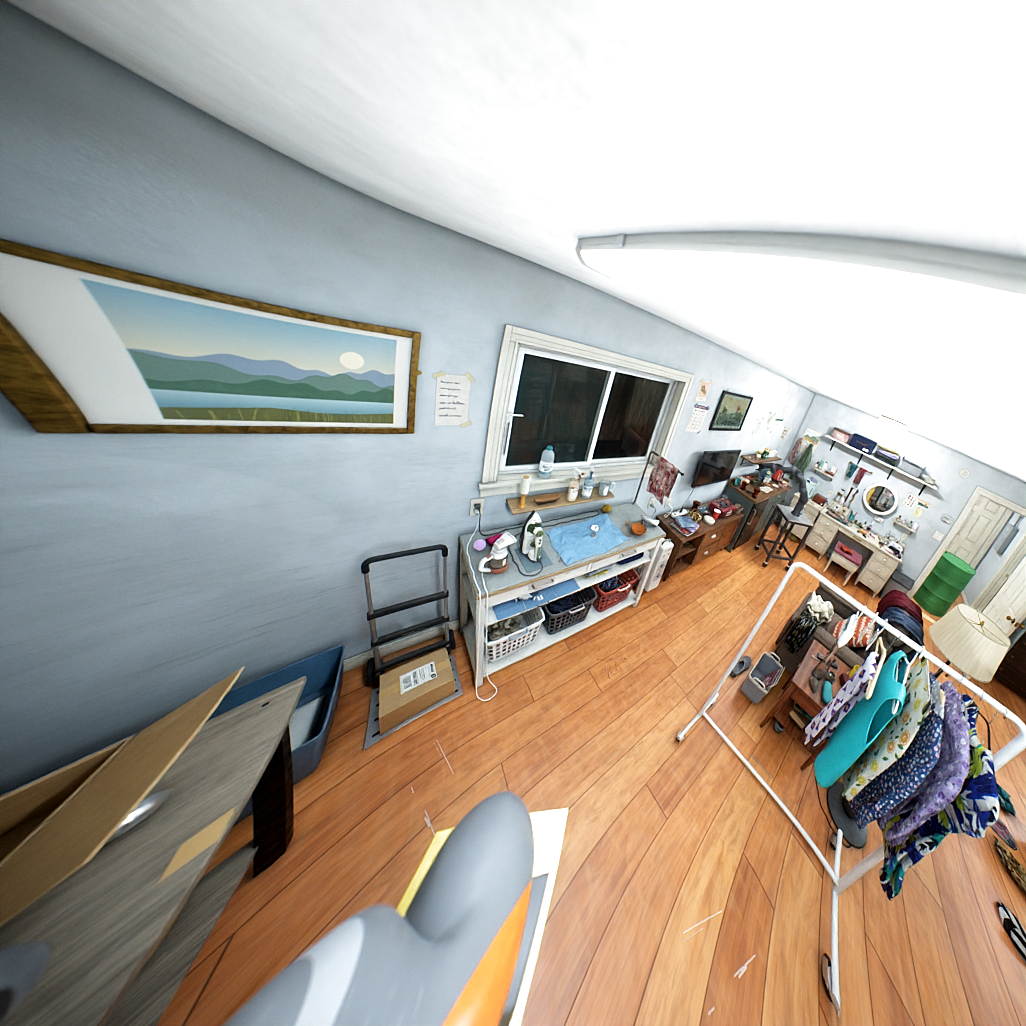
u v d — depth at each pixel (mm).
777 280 306
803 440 4970
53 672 788
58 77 542
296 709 1086
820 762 1046
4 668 754
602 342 1652
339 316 807
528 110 197
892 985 1056
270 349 729
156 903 519
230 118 544
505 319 1228
